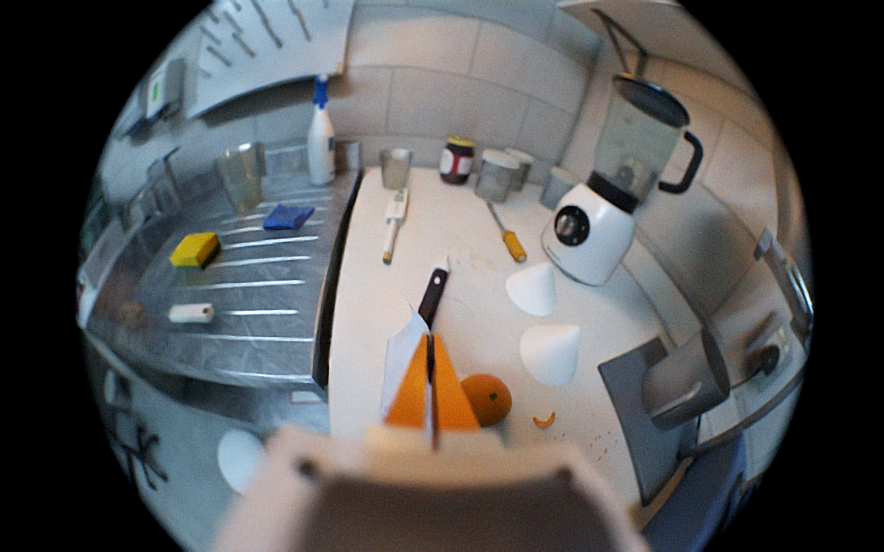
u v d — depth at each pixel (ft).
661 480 0.381
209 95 0.624
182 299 0.603
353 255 1.018
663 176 1.007
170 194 1.034
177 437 1.264
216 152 1.136
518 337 0.865
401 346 0.707
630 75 0.426
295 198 1.326
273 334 0.669
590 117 1.536
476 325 0.872
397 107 1.506
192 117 0.606
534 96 1.537
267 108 1.105
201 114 0.727
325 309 0.869
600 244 0.978
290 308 0.759
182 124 0.631
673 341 1.015
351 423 0.549
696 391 0.374
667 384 0.563
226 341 0.584
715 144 0.440
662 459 0.453
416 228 1.251
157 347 0.394
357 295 0.868
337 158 1.692
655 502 0.330
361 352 0.712
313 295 0.824
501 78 1.391
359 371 0.666
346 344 0.719
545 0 0.615
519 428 0.616
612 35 0.530
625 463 0.506
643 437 0.545
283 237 1.027
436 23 0.912
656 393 0.606
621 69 0.899
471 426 0.234
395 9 0.738
